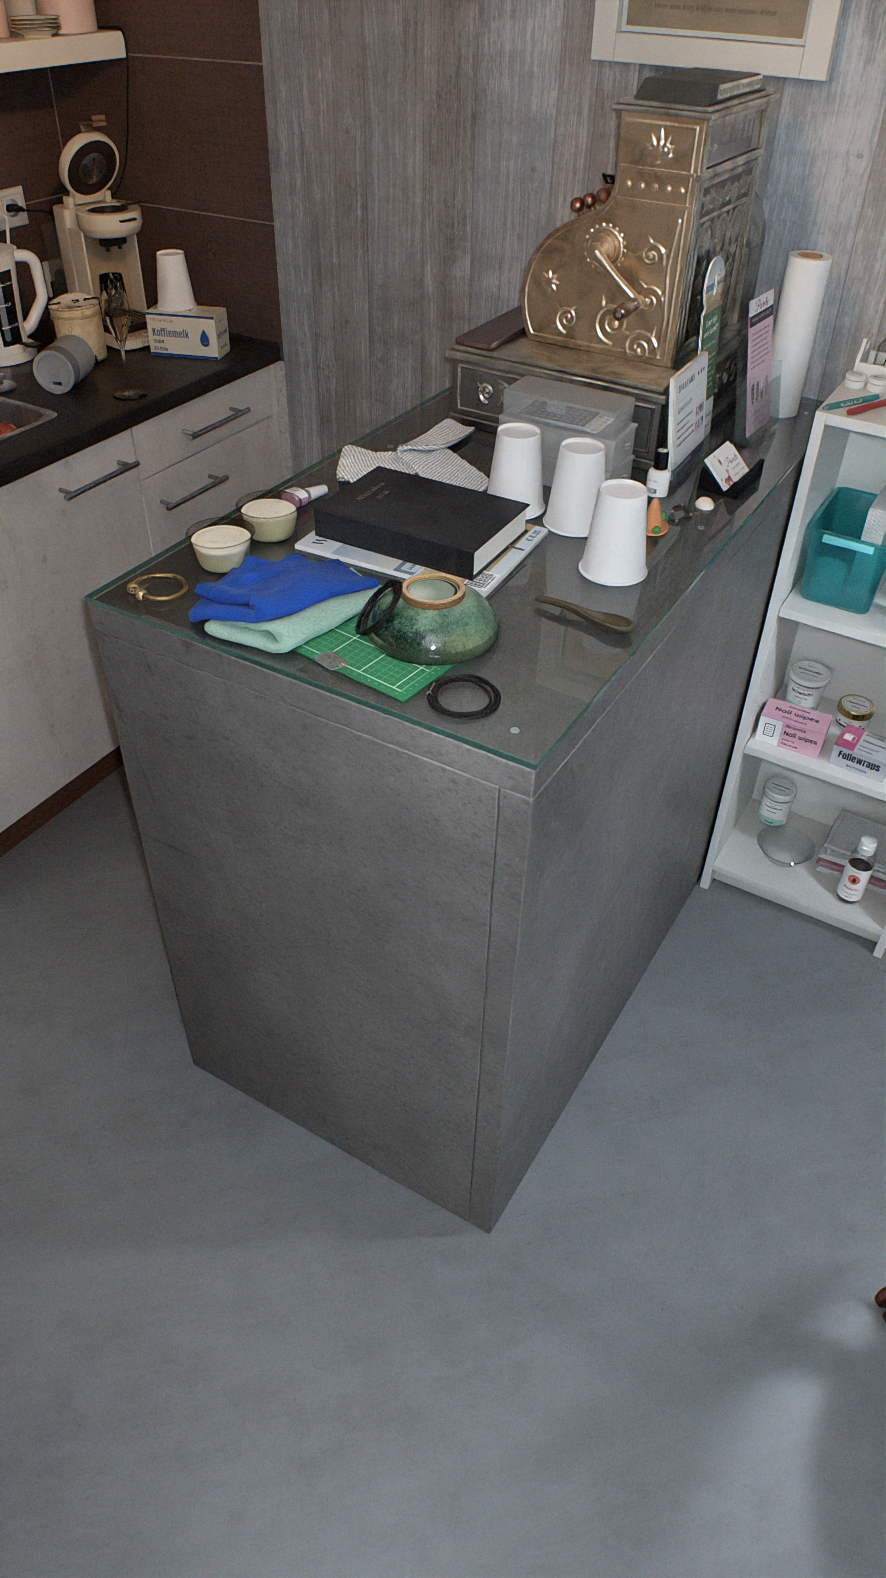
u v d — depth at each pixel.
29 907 2.234
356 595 1.283
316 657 1.199
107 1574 1.332
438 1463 1.443
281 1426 1.475
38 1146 1.805
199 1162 1.790
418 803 1.191
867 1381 1.531
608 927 1.656
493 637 1.218
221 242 2.363
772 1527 1.386
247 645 1.213
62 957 2.131
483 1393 1.515
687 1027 2.025
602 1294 1.629
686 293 1.553
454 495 1.433
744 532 1.523
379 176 2.081
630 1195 1.757
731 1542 1.372
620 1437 1.472
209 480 2.425
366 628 1.208
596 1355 1.558
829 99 1.621
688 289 1.554
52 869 2.323
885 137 1.611
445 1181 1.675
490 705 1.132
